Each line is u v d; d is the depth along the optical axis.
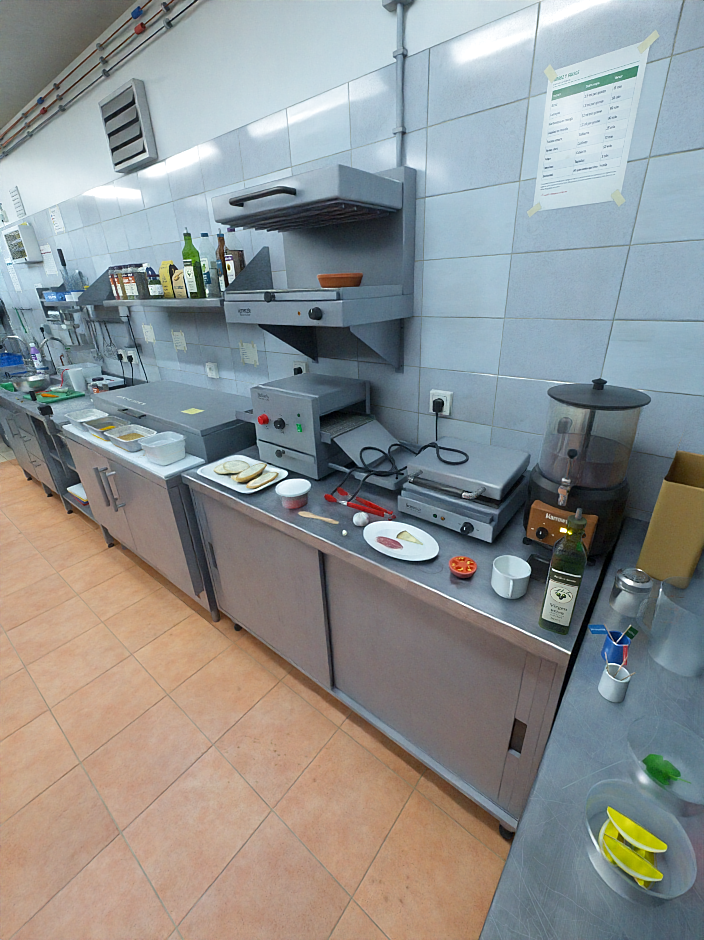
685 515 0.895
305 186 1.105
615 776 0.601
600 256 1.064
